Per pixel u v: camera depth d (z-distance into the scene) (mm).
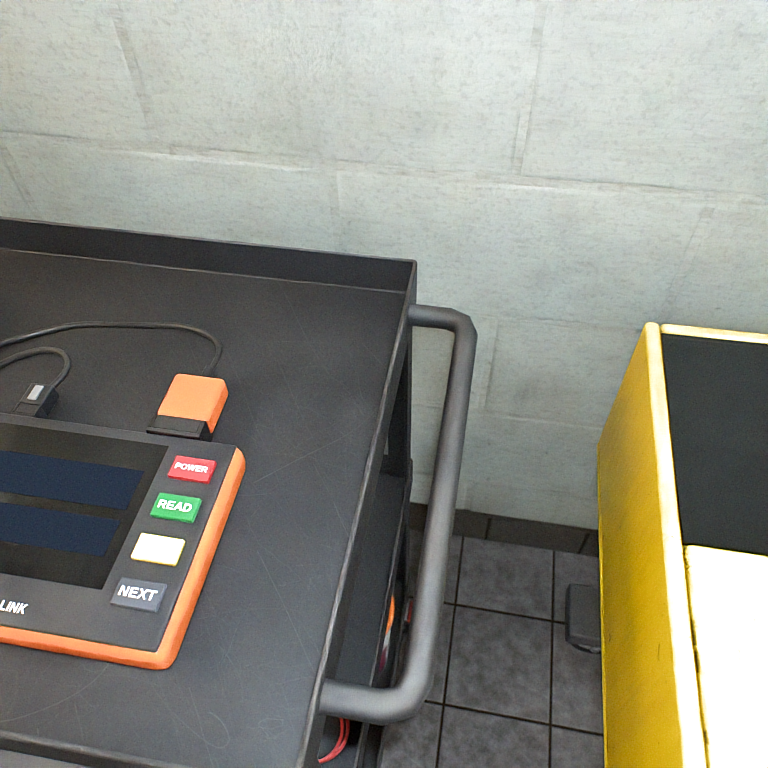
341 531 546
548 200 817
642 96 704
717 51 660
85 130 860
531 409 1126
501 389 1100
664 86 692
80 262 764
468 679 1309
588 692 1290
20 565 495
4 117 867
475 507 1403
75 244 756
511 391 1100
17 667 485
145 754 447
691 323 924
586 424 1133
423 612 467
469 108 746
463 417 577
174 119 824
